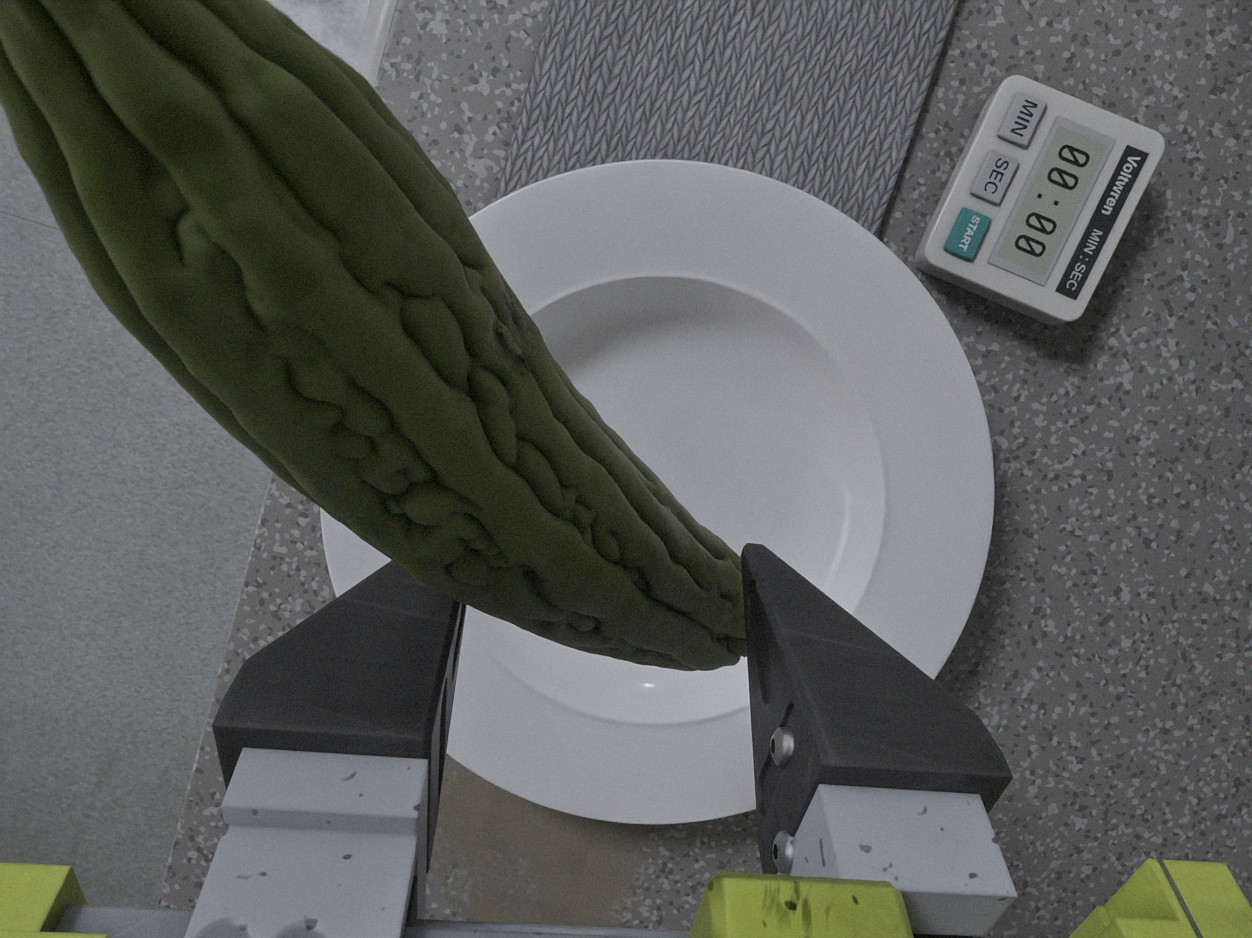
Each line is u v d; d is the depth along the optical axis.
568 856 0.365
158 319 0.071
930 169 0.329
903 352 0.299
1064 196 0.308
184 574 1.259
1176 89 0.327
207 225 0.065
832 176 0.324
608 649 0.163
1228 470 0.348
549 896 0.366
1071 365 0.340
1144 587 0.354
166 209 0.065
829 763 0.116
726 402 0.330
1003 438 0.344
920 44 0.318
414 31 0.318
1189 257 0.335
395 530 0.103
